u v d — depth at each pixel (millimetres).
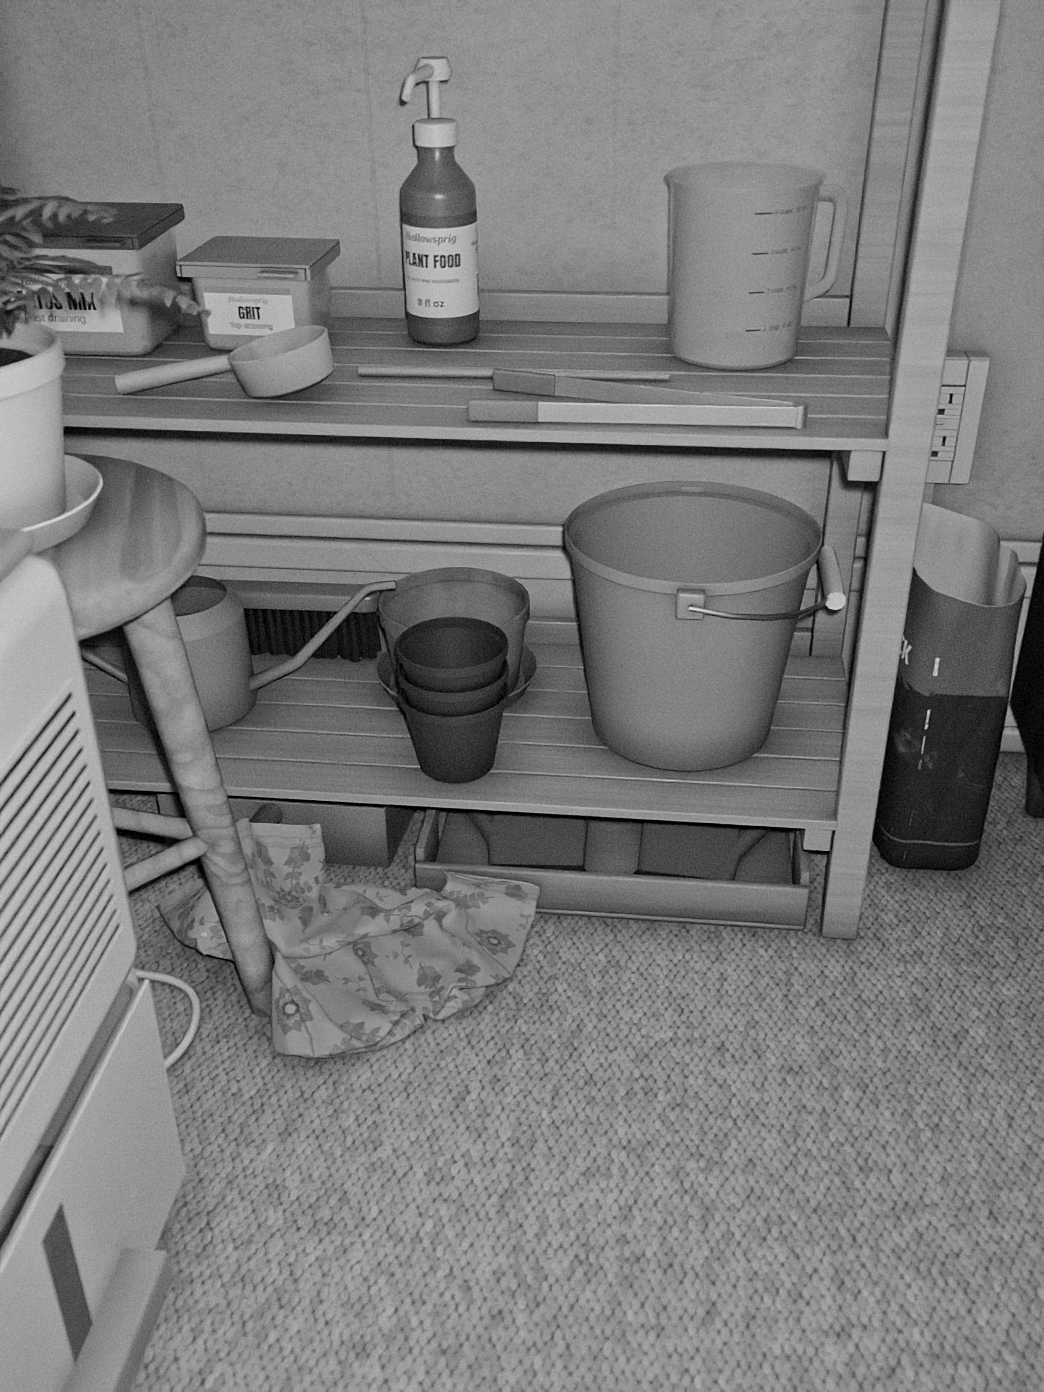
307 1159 957
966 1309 854
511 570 1347
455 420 971
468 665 1157
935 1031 1057
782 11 1093
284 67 1155
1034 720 1199
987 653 1108
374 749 1190
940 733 1148
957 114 822
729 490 1206
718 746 1139
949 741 1151
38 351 834
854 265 1153
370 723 1227
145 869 954
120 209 1126
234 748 1193
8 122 1204
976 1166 947
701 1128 977
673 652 1079
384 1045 1047
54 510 826
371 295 1201
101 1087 749
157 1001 1094
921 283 873
